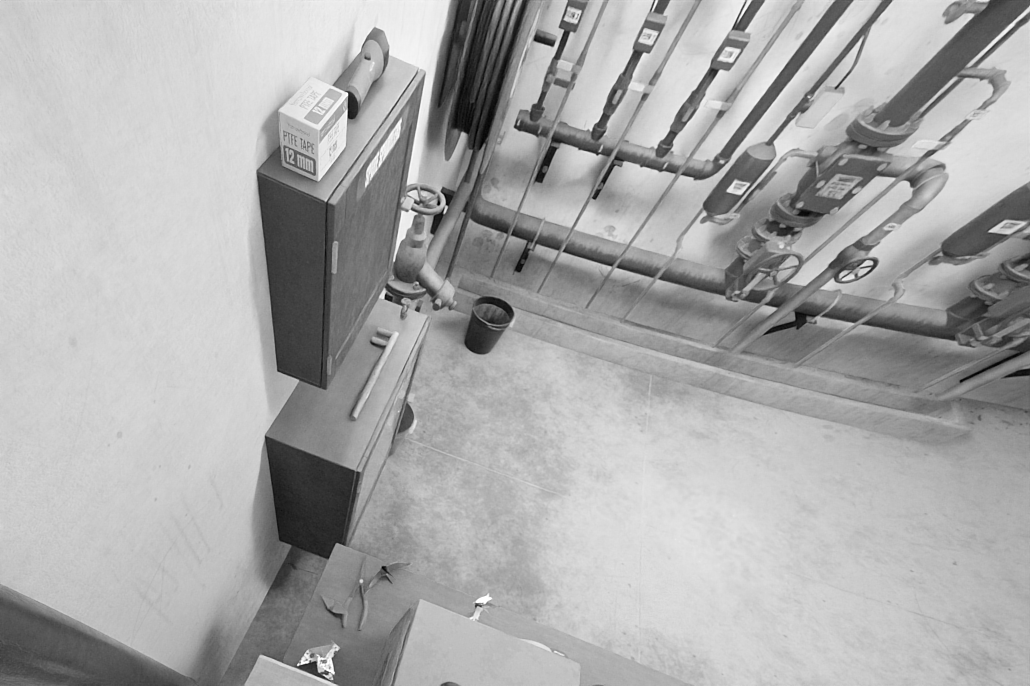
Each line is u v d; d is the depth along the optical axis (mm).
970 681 2235
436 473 2387
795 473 2747
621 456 2644
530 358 2968
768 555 2429
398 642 816
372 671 1005
